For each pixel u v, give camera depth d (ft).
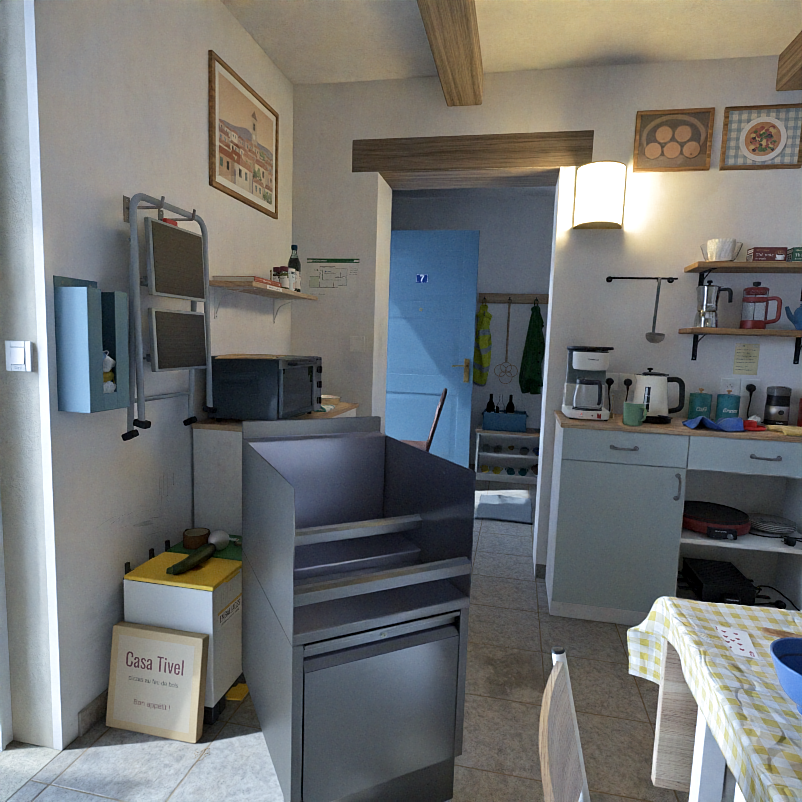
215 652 5.573
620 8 7.026
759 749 2.138
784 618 3.198
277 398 6.838
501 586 9.094
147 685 5.479
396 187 10.210
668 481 7.498
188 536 6.350
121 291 5.665
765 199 8.212
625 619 7.965
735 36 7.561
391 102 9.177
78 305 4.798
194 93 6.706
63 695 5.206
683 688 3.427
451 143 9.047
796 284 8.244
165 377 6.458
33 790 4.767
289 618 3.927
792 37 7.538
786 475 7.197
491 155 8.939
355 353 9.748
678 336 8.648
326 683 4.026
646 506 7.590
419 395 14.851
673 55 8.104
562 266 8.893
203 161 6.973
